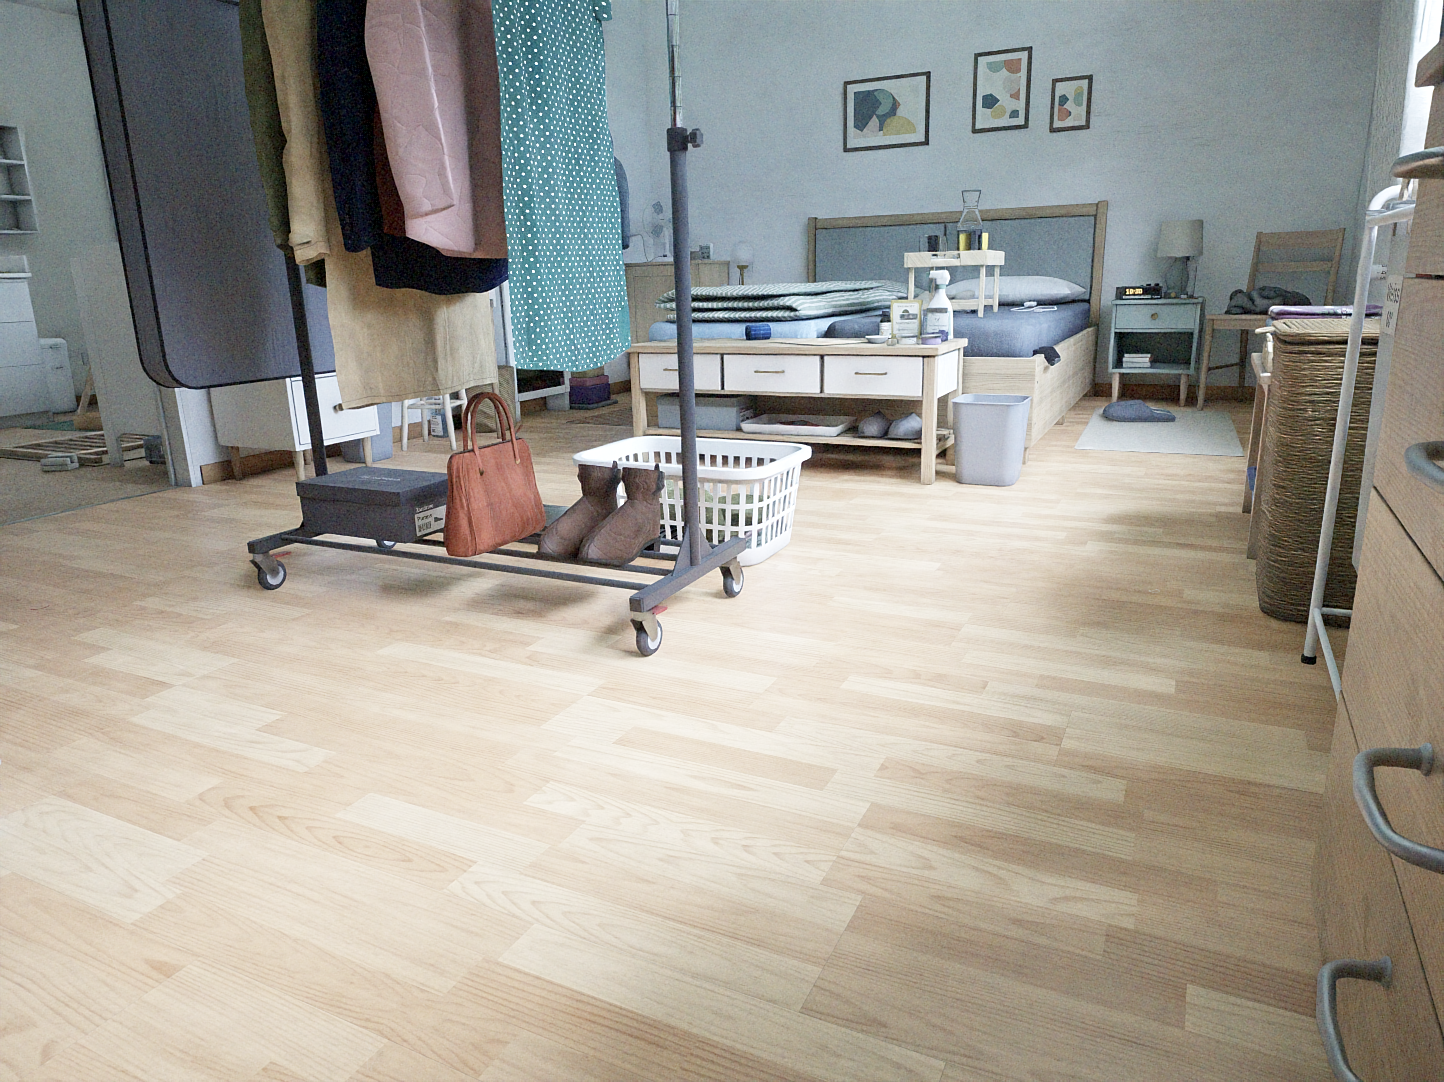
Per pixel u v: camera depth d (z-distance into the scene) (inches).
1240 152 184.75
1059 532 101.98
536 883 45.06
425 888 44.92
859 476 133.00
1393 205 49.78
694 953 40.07
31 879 46.47
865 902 42.99
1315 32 174.96
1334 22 173.36
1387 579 30.22
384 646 75.35
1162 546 95.82
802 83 219.38
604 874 45.59
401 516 85.02
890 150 214.27
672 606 82.57
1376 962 25.06
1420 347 28.96
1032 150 201.20
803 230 227.91
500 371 179.58
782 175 226.88
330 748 58.88
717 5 223.78
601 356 80.83
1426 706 24.06
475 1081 33.94
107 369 152.12
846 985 38.01
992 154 204.92
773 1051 34.88
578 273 76.74
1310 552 72.51
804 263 229.82
